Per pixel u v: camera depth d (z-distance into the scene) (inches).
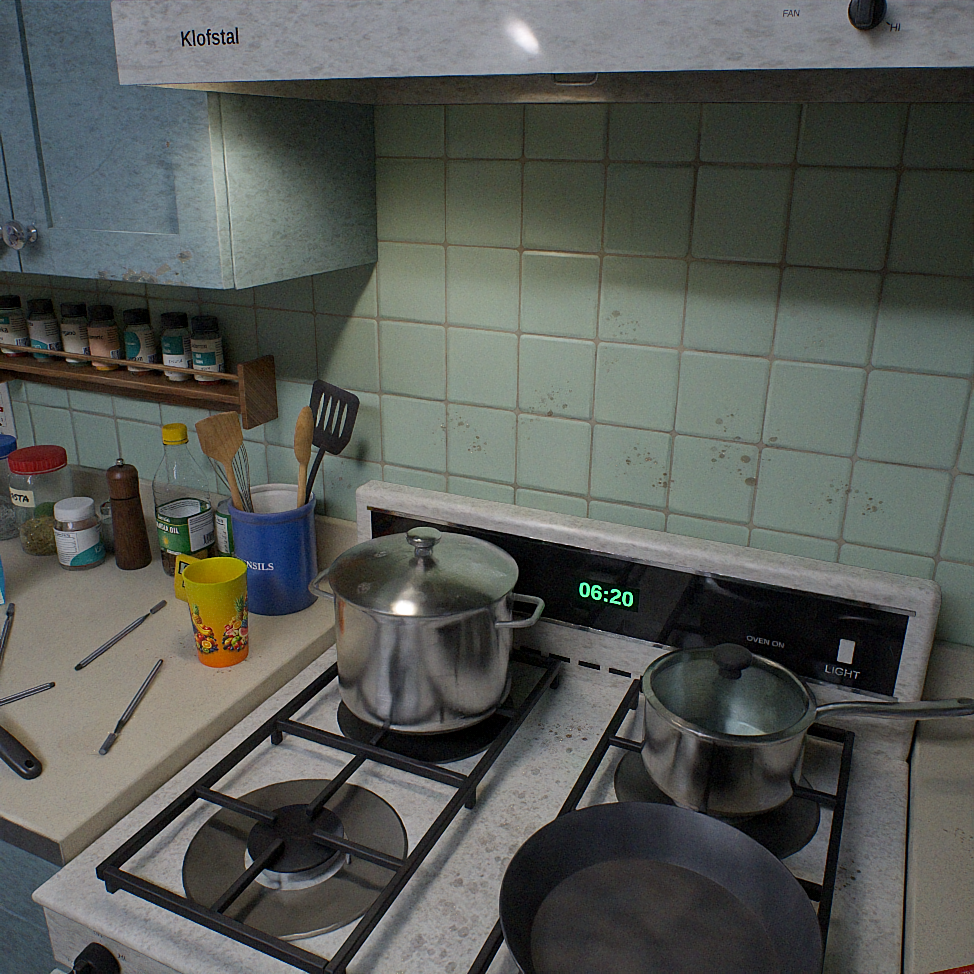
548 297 45.45
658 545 43.27
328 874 34.57
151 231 39.28
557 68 24.93
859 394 40.65
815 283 39.95
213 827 36.78
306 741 42.33
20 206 41.70
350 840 36.25
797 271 40.11
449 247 46.86
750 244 40.58
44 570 56.42
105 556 57.73
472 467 50.53
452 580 39.72
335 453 50.87
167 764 39.65
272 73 28.69
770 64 22.69
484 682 40.68
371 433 52.70
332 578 40.96
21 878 39.10
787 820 37.56
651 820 33.48
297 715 44.26
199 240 37.94
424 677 39.29
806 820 37.54
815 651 41.42
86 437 63.15
